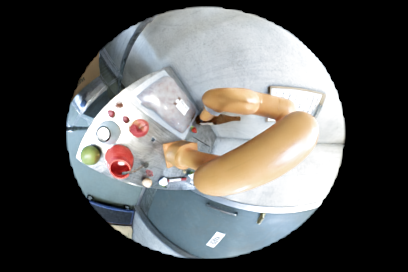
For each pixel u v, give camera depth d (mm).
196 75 296
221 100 192
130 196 512
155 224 324
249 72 208
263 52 112
